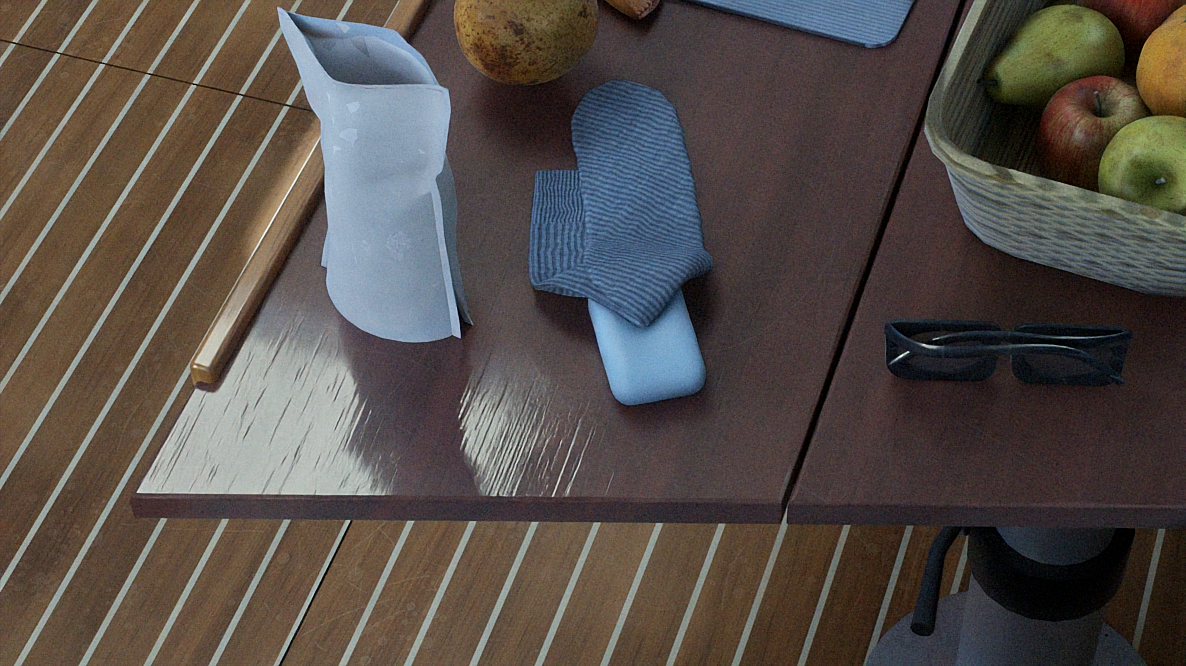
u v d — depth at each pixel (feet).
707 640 7.043
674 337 4.588
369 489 4.475
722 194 4.947
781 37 5.252
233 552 7.285
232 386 4.646
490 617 7.112
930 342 4.514
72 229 8.174
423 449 4.534
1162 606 7.086
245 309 4.727
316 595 7.176
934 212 4.900
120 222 8.191
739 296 4.764
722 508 4.449
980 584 6.170
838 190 4.946
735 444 4.523
